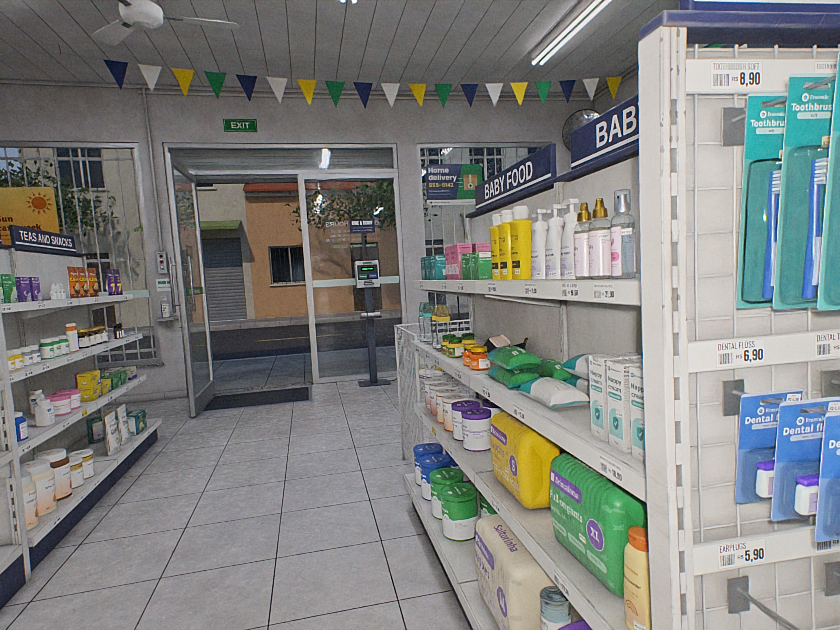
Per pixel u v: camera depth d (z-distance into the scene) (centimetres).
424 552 205.6
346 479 283.9
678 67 57.7
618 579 93.6
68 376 329.9
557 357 165.8
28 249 292.0
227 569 202.6
